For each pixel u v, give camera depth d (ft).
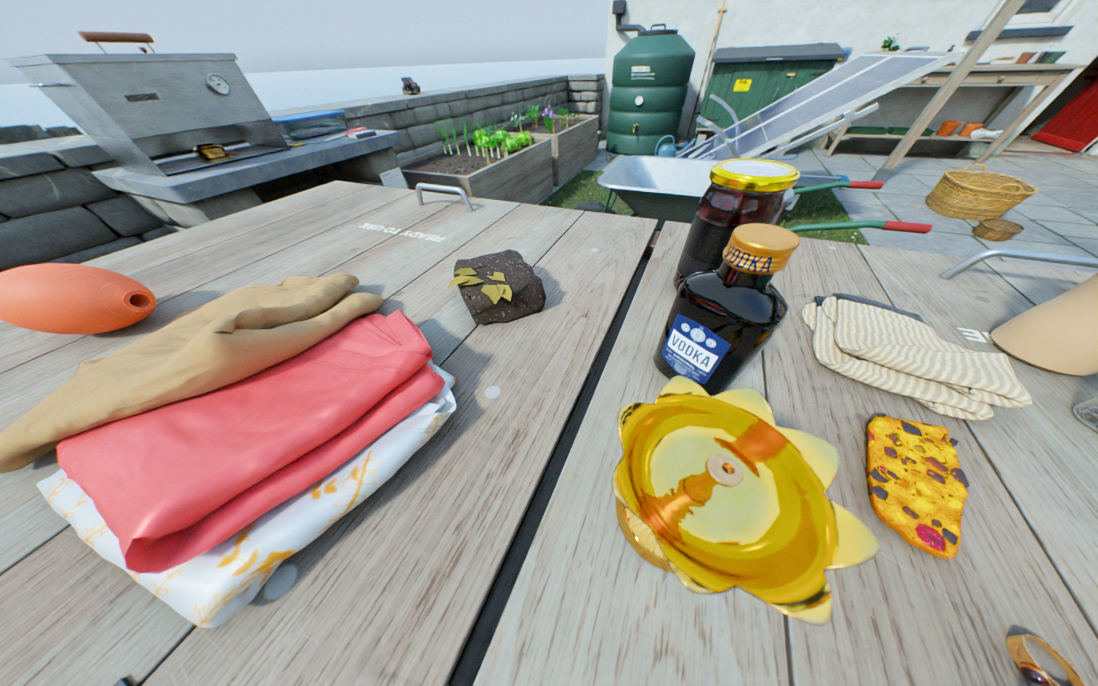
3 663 0.458
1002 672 0.420
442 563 0.532
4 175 3.125
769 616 0.469
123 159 3.327
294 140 4.669
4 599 0.515
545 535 0.559
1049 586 0.485
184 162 3.625
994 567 0.504
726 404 0.455
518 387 0.813
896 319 0.900
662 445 0.478
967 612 0.465
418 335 0.821
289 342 0.748
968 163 10.561
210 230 1.695
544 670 0.435
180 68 3.101
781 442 0.415
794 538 0.356
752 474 0.438
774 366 0.839
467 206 1.753
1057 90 9.666
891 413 0.720
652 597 0.490
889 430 0.663
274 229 1.676
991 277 1.120
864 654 0.437
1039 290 1.053
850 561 0.298
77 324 0.925
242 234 1.646
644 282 1.169
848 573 0.504
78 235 3.630
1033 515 0.557
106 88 2.761
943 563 0.510
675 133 12.652
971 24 9.412
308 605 0.496
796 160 11.542
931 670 0.424
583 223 1.602
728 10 11.058
